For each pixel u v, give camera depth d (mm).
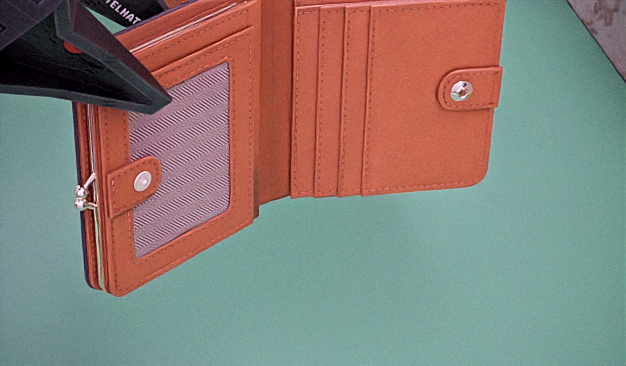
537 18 926
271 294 786
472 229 817
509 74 894
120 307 778
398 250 806
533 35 916
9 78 542
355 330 772
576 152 855
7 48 543
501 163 848
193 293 785
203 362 757
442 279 794
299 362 759
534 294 789
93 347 762
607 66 900
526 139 860
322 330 772
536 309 783
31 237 807
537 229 818
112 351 761
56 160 842
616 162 850
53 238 806
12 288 785
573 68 898
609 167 848
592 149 856
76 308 777
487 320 778
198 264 797
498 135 862
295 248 806
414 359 761
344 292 788
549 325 777
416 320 777
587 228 819
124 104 566
